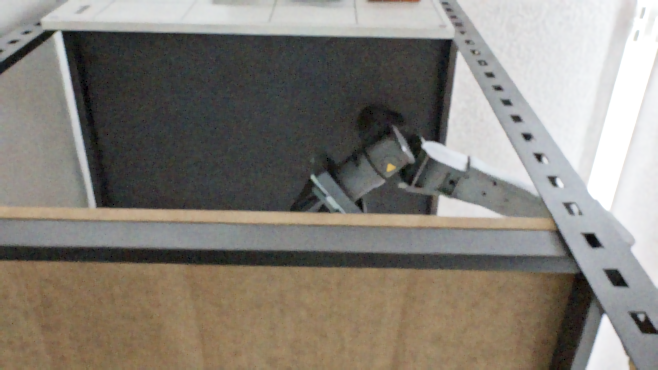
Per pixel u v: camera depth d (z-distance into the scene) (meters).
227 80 0.957
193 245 0.391
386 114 0.918
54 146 0.939
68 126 0.989
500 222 0.421
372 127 0.894
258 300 0.449
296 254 0.390
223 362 0.481
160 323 0.461
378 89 0.962
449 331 0.463
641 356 0.311
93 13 0.772
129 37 0.924
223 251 0.389
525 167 0.483
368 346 0.472
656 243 3.089
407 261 0.392
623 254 0.386
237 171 1.038
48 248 0.389
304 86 0.961
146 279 0.440
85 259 0.393
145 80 0.958
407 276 0.437
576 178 0.469
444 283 0.440
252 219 0.418
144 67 0.947
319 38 0.922
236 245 0.392
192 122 0.993
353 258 0.391
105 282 0.442
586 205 0.435
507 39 2.574
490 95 0.610
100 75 0.954
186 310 0.455
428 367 0.482
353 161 0.869
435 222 0.420
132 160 1.029
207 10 0.795
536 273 0.435
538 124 0.553
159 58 0.940
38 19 0.808
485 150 2.835
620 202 2.970
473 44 0.820
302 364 0.482
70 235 0.398
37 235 0.397
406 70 0.946
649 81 2.661
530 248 0.396
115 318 0.459
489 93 0.615
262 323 0.461
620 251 0.389
